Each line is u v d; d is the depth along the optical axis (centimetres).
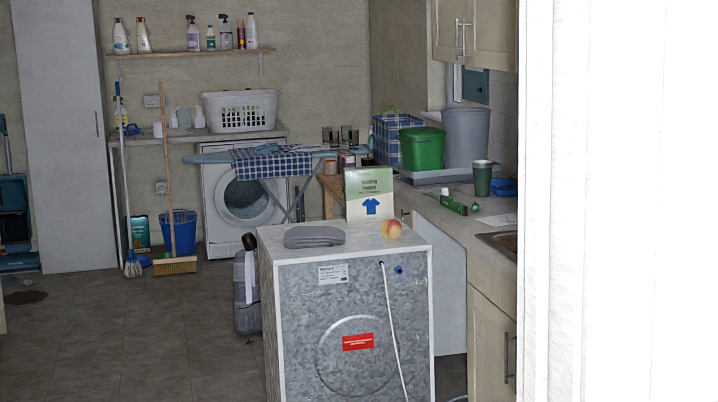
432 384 332.7
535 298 76.3
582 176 69.2
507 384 286.8
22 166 625.7
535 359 77.4
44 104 565.8
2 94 612.7
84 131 575.1
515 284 265.7
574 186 69.9
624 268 69.9
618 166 68.0
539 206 74.2
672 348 74.6
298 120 665.8
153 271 593.2
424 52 533.9
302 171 514.5
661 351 74.4
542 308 76.3
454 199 367.8
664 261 72.6
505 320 282.1
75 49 563.4
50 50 560.0
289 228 348.0
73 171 578.6
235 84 649.2
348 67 666.5
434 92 535.2
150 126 640.9
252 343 458.5
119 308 520.3
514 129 405.4
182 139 587.1
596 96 66.9
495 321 291.0
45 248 584.5
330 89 666.7
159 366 432.4
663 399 75.4
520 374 84.2
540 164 73.4
